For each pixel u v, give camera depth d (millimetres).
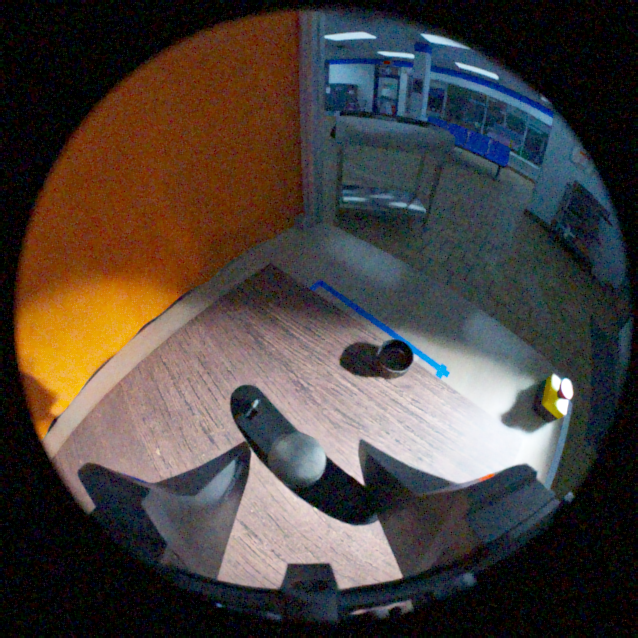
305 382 377
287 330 437
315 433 327
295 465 80
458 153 4559
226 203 458
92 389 332
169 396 348
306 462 81
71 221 202
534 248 1975
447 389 364
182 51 148
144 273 383
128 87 137
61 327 253
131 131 205
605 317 1367
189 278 485
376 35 2293
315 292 498
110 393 333
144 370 373
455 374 384
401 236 1857
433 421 332
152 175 289
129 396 337
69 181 160
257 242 594
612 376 913
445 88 4421
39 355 206
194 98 247
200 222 426
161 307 457
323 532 233
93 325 319
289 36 238
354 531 233
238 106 320
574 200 1710
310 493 84
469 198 2558
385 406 352
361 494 85
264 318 453
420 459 297
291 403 355
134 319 413
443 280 1552
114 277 332
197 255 461
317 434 326
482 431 312
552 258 1908
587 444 675
